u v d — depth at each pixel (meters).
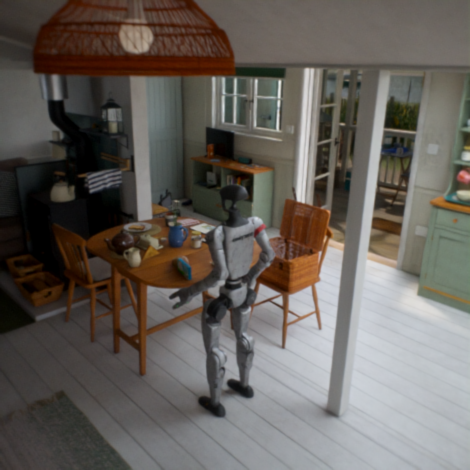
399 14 1.392
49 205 3.689
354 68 2.085
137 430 2.555
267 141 5.484
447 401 2.806
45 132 5.317
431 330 3.553
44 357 3.169
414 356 3.234
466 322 3.669
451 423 2.635
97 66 0.723
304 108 5.012
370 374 3.041
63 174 3.756
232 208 2.400
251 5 1.599
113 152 3.762
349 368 2.592
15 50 4.150
